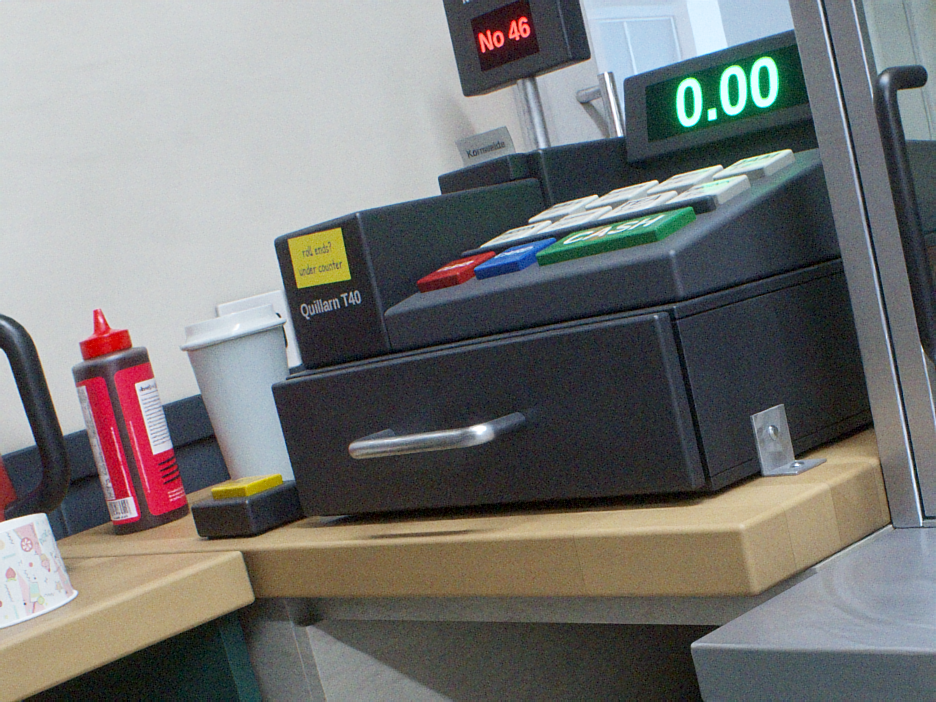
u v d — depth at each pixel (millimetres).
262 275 1524
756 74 999
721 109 1021
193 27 1443
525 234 973
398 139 1658
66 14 1328
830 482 790
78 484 1367
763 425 836
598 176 1101
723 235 819
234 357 1201
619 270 813
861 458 832
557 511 874
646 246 822
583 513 850
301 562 975
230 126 1485
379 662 1106
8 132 1291
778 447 846
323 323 987
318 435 984
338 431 969
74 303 1356
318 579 969
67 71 1335
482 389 870
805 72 765
